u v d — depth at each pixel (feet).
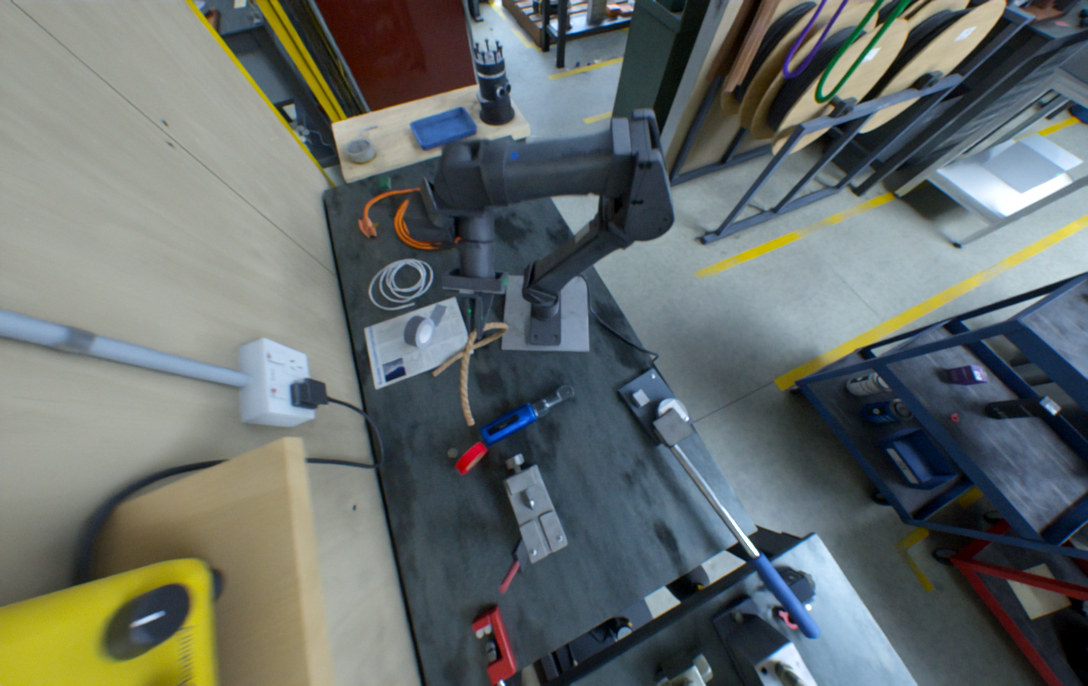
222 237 1.405
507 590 1.587
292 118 8.074
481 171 1.031
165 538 0.639
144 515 0.657
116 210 0.981
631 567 1.623
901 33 3.509
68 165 0.890
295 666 0.555
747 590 1.575
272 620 0.583
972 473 2.983
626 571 1.616
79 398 0.723
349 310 2.281
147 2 1.501
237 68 2.184
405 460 1.852
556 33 8.459
